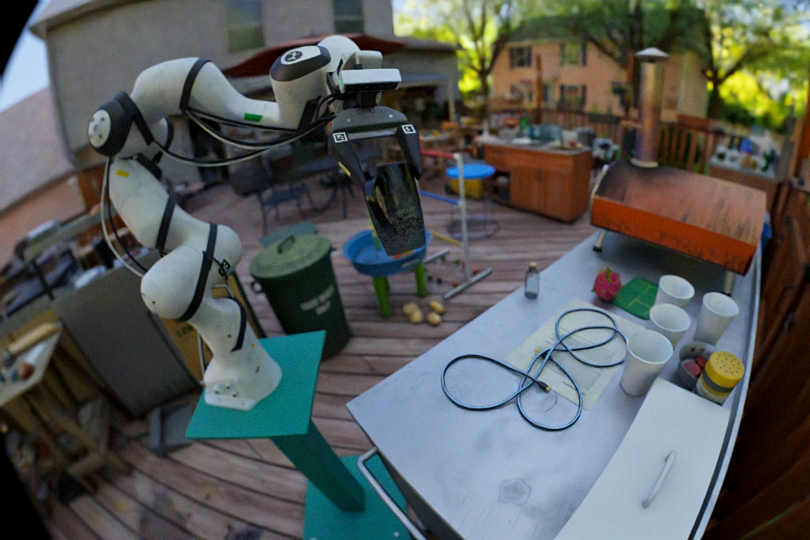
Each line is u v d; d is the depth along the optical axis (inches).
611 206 37.39
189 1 168.31
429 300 92.21
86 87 128.87
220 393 22.50
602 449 18.34
